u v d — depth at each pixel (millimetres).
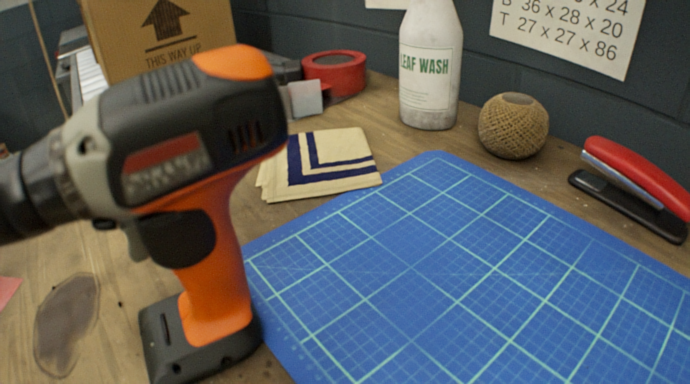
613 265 289
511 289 281
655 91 352
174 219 184
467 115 547
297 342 255
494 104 418
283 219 372
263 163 456
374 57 719
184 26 719
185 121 155
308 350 249
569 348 232
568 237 322
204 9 730
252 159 184
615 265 288
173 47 725
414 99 491
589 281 278
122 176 151
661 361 208
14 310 272
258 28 1049
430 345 247
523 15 447
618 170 334
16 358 231
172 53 730
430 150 467
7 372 220
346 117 558
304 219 366
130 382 227
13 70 2245
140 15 649
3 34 2088
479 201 374
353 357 244
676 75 325
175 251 197
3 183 133
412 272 304
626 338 229
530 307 265
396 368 235
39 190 140
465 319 263
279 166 445
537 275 290
